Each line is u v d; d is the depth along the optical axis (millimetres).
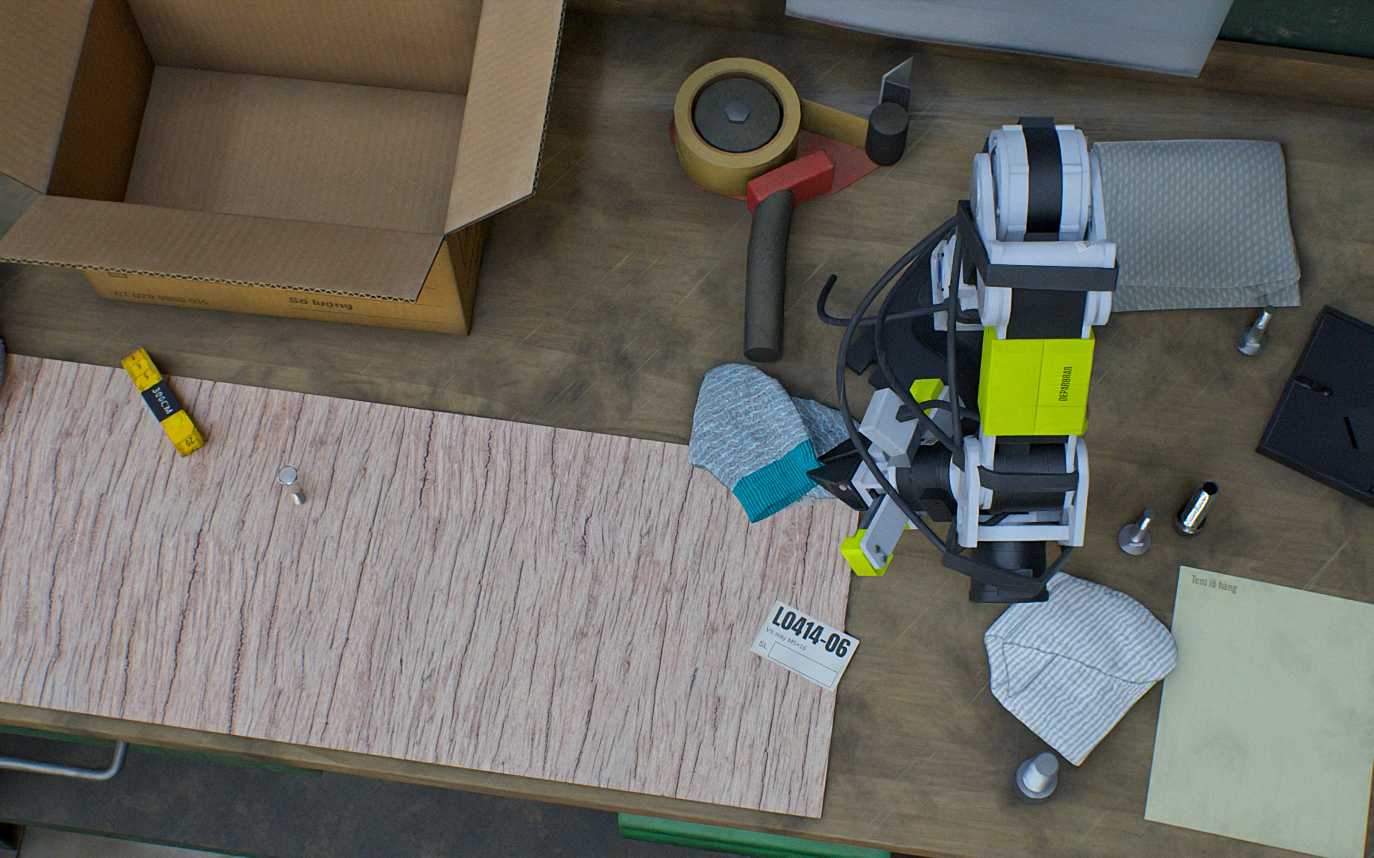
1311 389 1734
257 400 1736
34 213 1575
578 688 1651
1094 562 1693
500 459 1719
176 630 1666
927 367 1742
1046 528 1521
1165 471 1721
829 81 1848
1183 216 1794
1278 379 1750
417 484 1710
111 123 1744
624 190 1809
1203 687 1657
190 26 1780
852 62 1855
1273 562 1694
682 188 1810
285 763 1651
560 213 1801
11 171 1590
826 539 1696
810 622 1671
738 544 1694
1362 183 1815
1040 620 1651
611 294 1774
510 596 1678
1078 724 1627
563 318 1766
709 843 2191
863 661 1663
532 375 1748
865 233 1796
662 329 1763
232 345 1756
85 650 1660
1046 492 1483
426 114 1829
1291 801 1625
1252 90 1838
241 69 1835
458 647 1663
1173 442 1730
